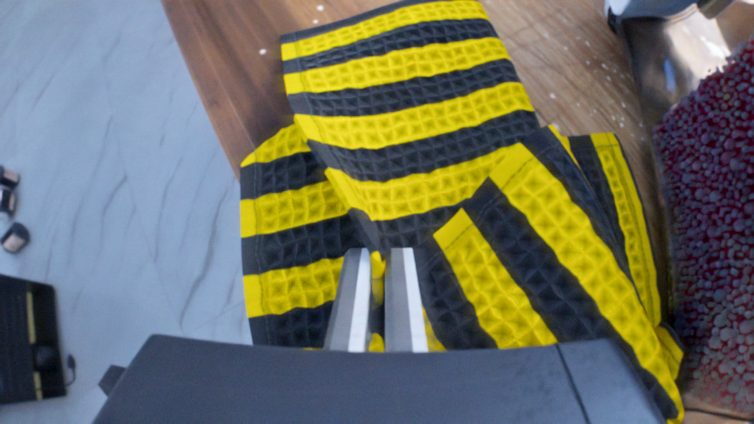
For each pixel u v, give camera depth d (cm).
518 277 10.8
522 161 11.7
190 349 5.7
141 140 118.6
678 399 7.4
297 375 5.4
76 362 92.2
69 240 106.3
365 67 16.2
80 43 140.8
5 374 66.5
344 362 5.6
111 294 100.1
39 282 92.4
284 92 17.2
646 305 13.1
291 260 14.1
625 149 16.1
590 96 17.1
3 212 104.4
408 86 16.1
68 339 94.7
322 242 14.1
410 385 5.2
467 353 5.7
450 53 16.5
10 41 149.6
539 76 17.5
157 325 97.2
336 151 13.6
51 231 107.5
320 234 14.2
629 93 17.3
